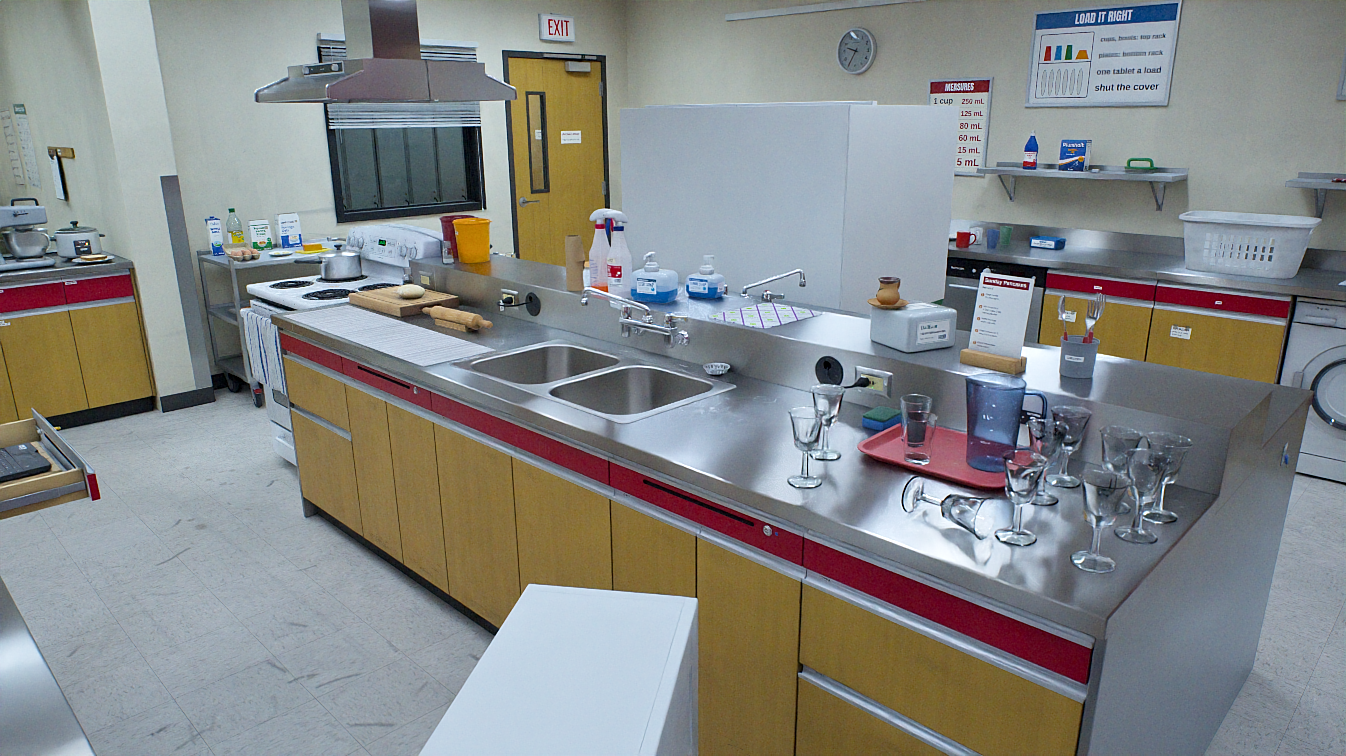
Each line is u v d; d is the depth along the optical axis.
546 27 6.878
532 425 2.445
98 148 5.013
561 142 7.260
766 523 1.867
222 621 3.041
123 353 5.054
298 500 4.010
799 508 1.763
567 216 7.459
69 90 5.203
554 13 6.916
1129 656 1.518
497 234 6.992
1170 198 4.854
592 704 1.412
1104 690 1.441
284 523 3.782
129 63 4.758
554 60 7.049
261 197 5.651
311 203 5.889
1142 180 4.690
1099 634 1.375
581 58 7.192
